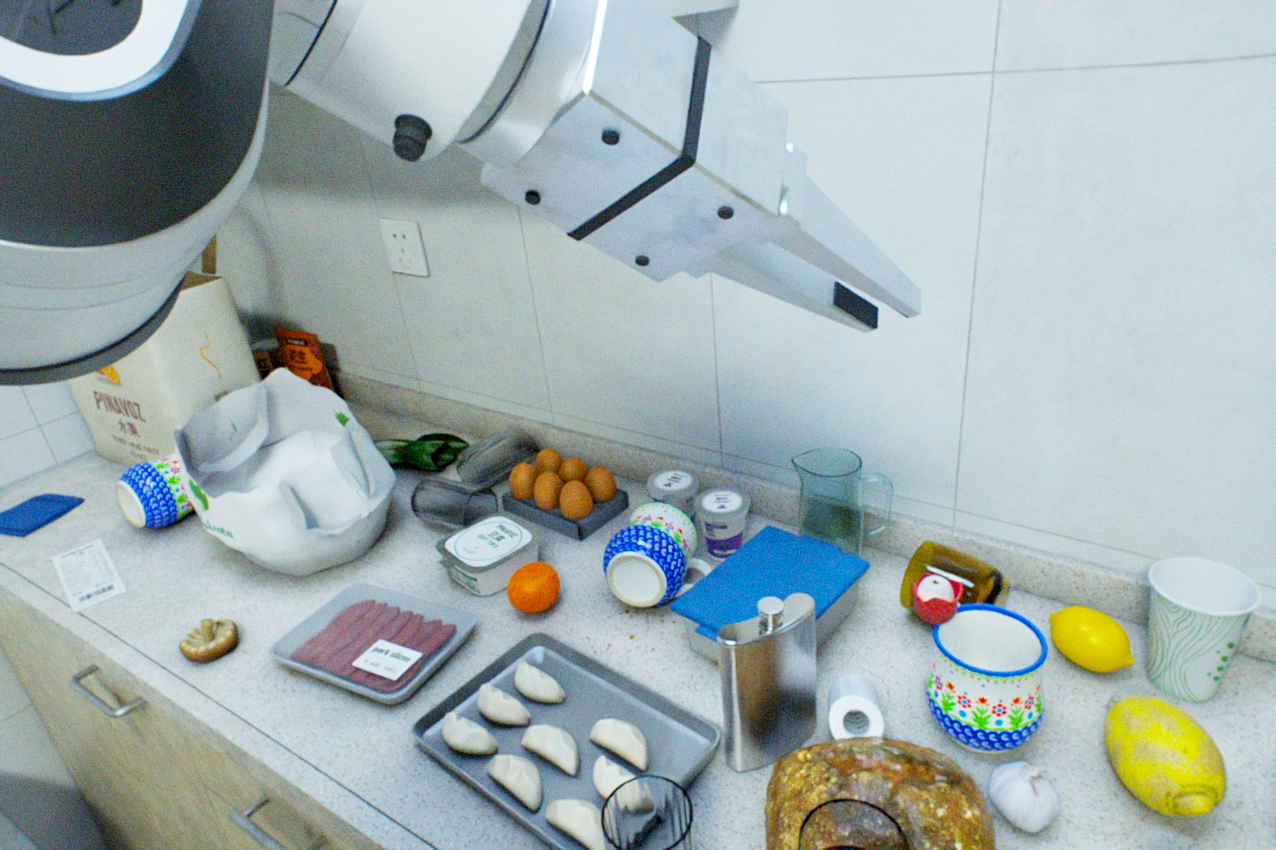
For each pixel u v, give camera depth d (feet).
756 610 2.815
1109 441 2.749
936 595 2.424
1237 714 2.538
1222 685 2.636
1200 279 2.424
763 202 1.030
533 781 2.440
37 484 4.609
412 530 3.833
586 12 0.917
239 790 3.292
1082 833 2.243
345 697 2.936
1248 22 2.157
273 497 3.252
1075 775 2.396
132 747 4.018
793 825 2.081
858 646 2.910
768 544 3.136
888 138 2.751
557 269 3.830
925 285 2.878
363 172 4.328
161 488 3.921
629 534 3.078
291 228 4.899
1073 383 2.737
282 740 2.792
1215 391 2.519
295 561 3.485
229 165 0.658
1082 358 2.690
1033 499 2.977
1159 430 2.650
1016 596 3.067
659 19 0.977
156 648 3.278
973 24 2.484
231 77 0.637
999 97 2.522
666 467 3.869
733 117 1.026
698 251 1.124
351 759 2.690
